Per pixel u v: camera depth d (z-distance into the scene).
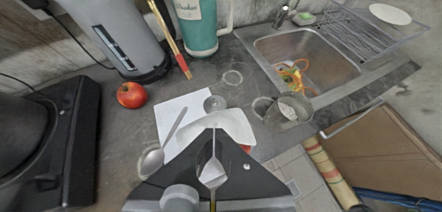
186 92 0.308
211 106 0.280
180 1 0.226
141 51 0.254
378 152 0.587
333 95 0.307
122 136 0.253
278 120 0.215
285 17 0.406
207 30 0.291
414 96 0.435
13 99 0.159
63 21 0.241
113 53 0.230
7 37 0.216
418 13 0.357
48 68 0.303
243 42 0.403
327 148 0.922
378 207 0.700
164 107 0.287
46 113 0.198
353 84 0.328
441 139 0.394
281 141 0.252
